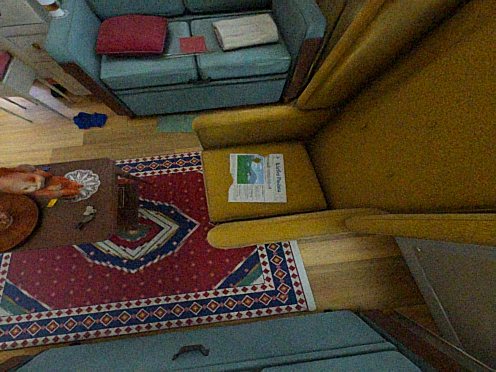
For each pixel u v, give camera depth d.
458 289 0.790
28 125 1.393
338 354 0.625
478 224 0.240
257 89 1.187
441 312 0.874
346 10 0.799
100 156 1.286
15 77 1.050
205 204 1.142
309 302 0.956
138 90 1.073
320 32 0.854
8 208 0.697
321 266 1.015
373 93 0.516
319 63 1.073
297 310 0.938
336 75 0.477
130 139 1.331
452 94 0.357
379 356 0.587
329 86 0.518
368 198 0.578
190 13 1.136
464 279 0.760
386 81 0.478
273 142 0.809
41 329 0.931
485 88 0.316
